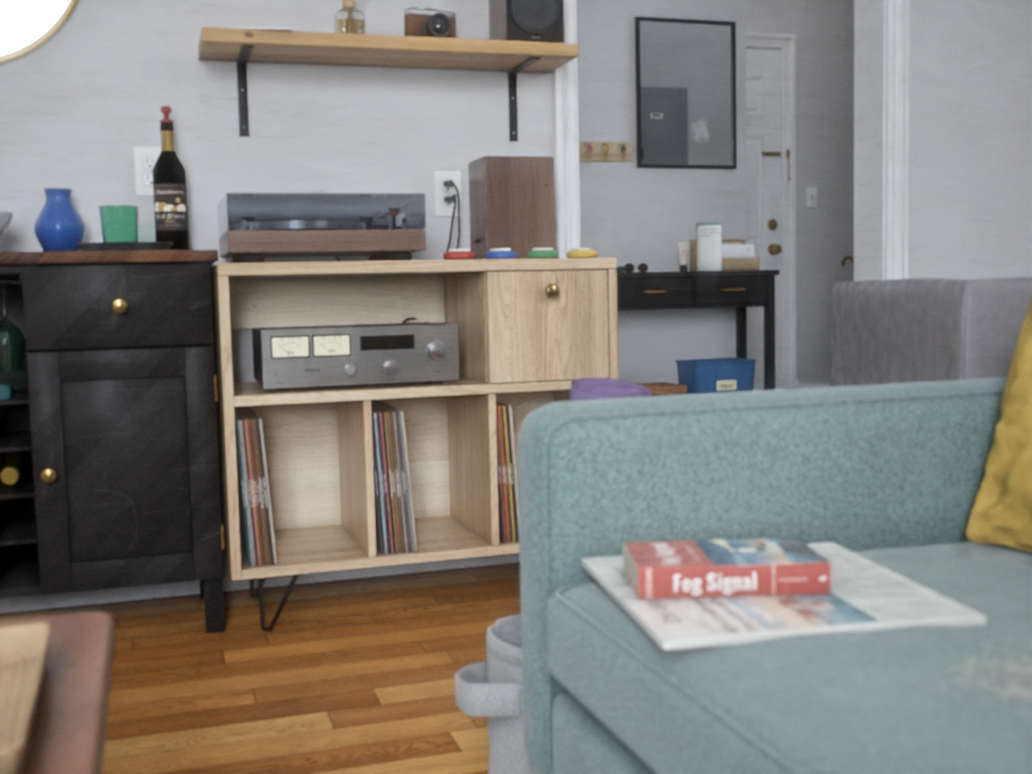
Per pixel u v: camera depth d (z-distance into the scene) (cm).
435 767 172.9
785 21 643.1
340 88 279.0
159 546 238.2
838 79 656.2
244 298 271.4
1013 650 87.0
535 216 268.9
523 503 122.3
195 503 239.0
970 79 334.4
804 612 97.2
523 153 294.5
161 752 180.9
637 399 124.4
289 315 274.9
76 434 231.5
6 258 223.1
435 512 289.8
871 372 219.0
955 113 333.7
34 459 228.8
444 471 289.7
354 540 264.0
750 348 652.6
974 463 133.6
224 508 251.0
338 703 200.9
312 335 242.7
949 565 115.5
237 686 210.8
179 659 227.2
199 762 176.7
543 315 253.9
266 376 240.5
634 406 122.2
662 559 105.1
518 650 136.1
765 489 125.3
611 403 122.3
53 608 266.8
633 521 120.7
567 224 297.8
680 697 86.2
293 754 179.0
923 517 132.2
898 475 130.4
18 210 259.1
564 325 255.6
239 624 250.6
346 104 279.8
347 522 272.8
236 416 244.9
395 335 248.2
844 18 654.4
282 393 240.2
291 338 241.3
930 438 131.2
